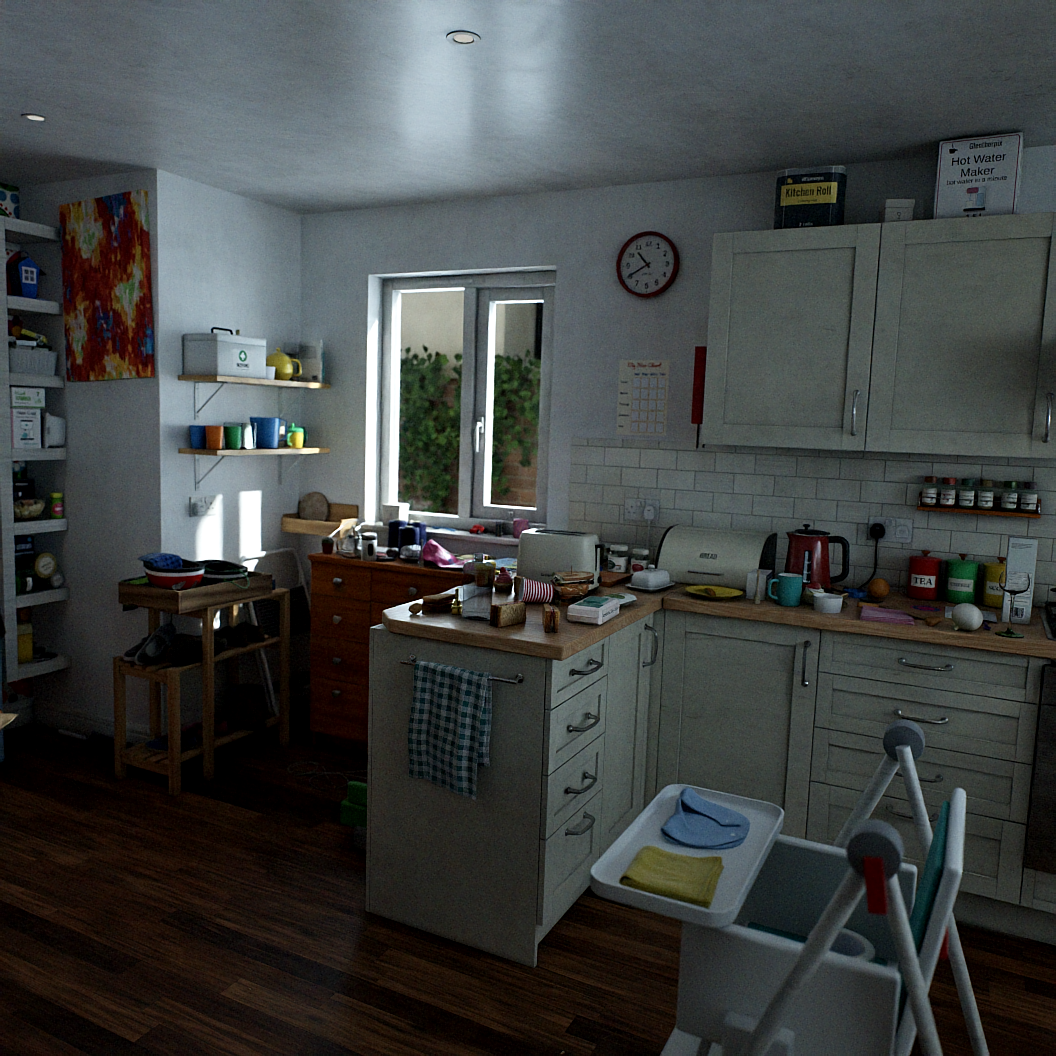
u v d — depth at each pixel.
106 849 3.001
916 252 2.809
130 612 3.829
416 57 2.357
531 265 3.763
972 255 2.740
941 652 2.637
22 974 2.330
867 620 2.709
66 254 3.769
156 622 3.655
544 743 2.357
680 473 3.541
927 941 1.329
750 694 2.915
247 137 3.097
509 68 2.410
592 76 2.447
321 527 4.219
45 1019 2.163
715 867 1.561
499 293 3.990
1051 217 2.632
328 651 3.892
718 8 2.023
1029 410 2.706
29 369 3.773
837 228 2.901
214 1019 2.183
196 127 3.006
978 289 2.740
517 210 3.771
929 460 3.131
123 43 2.330
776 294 3.012
